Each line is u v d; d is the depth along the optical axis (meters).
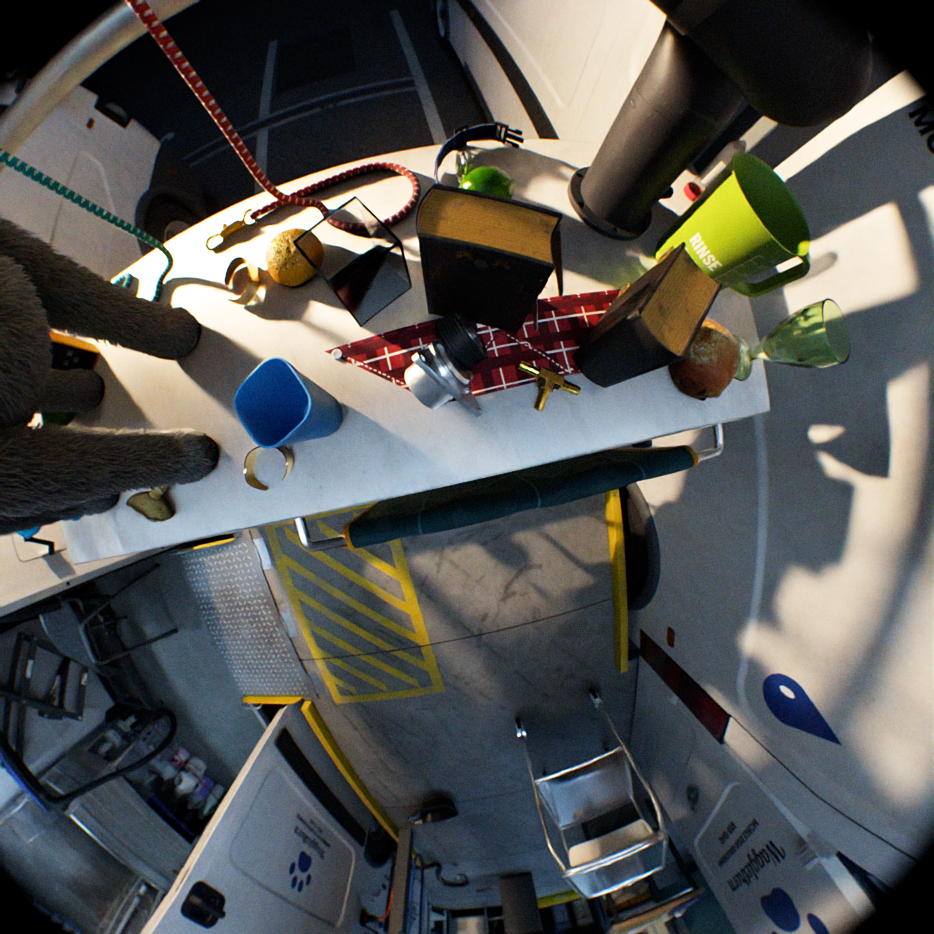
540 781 0.868
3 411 0.067
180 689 1.188
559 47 0.458
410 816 1.260
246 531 1.103
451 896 1.606
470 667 1.207
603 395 0.304
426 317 0.289
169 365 0.279
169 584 1.116
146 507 0.255
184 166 0.903
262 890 0.449
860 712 0.207
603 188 0.232
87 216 0.470
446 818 1.271
